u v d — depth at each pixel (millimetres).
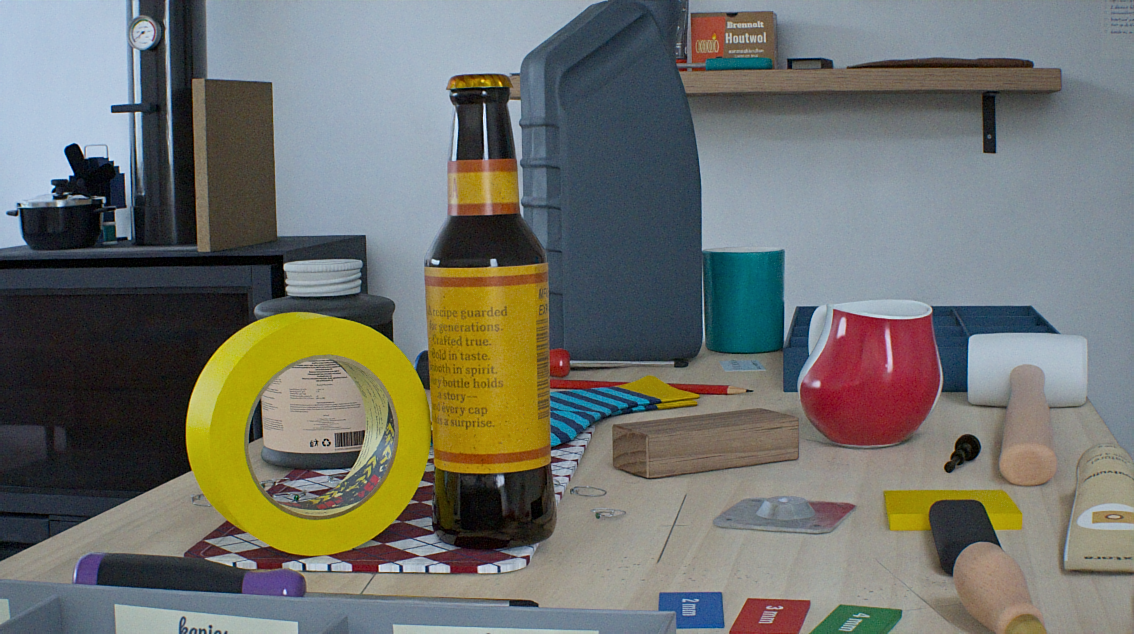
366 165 3195
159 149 2991
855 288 3017
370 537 808
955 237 2964
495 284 778
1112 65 2860
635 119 1428
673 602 709
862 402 1022
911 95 2951
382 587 752
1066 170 2903
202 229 2766
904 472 974
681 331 1467
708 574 760
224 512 784
